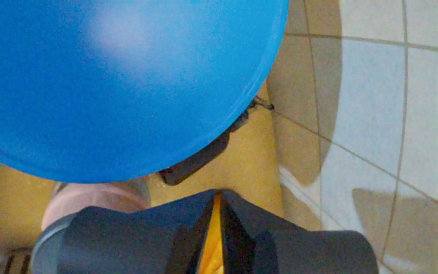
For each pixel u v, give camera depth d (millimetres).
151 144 147
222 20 136
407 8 131
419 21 127
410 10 129
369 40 169
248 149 371
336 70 214
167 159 151
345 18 183
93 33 120
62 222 146
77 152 136
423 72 137
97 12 117
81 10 114
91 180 141
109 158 142
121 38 124
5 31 105
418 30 130
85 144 136
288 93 303
